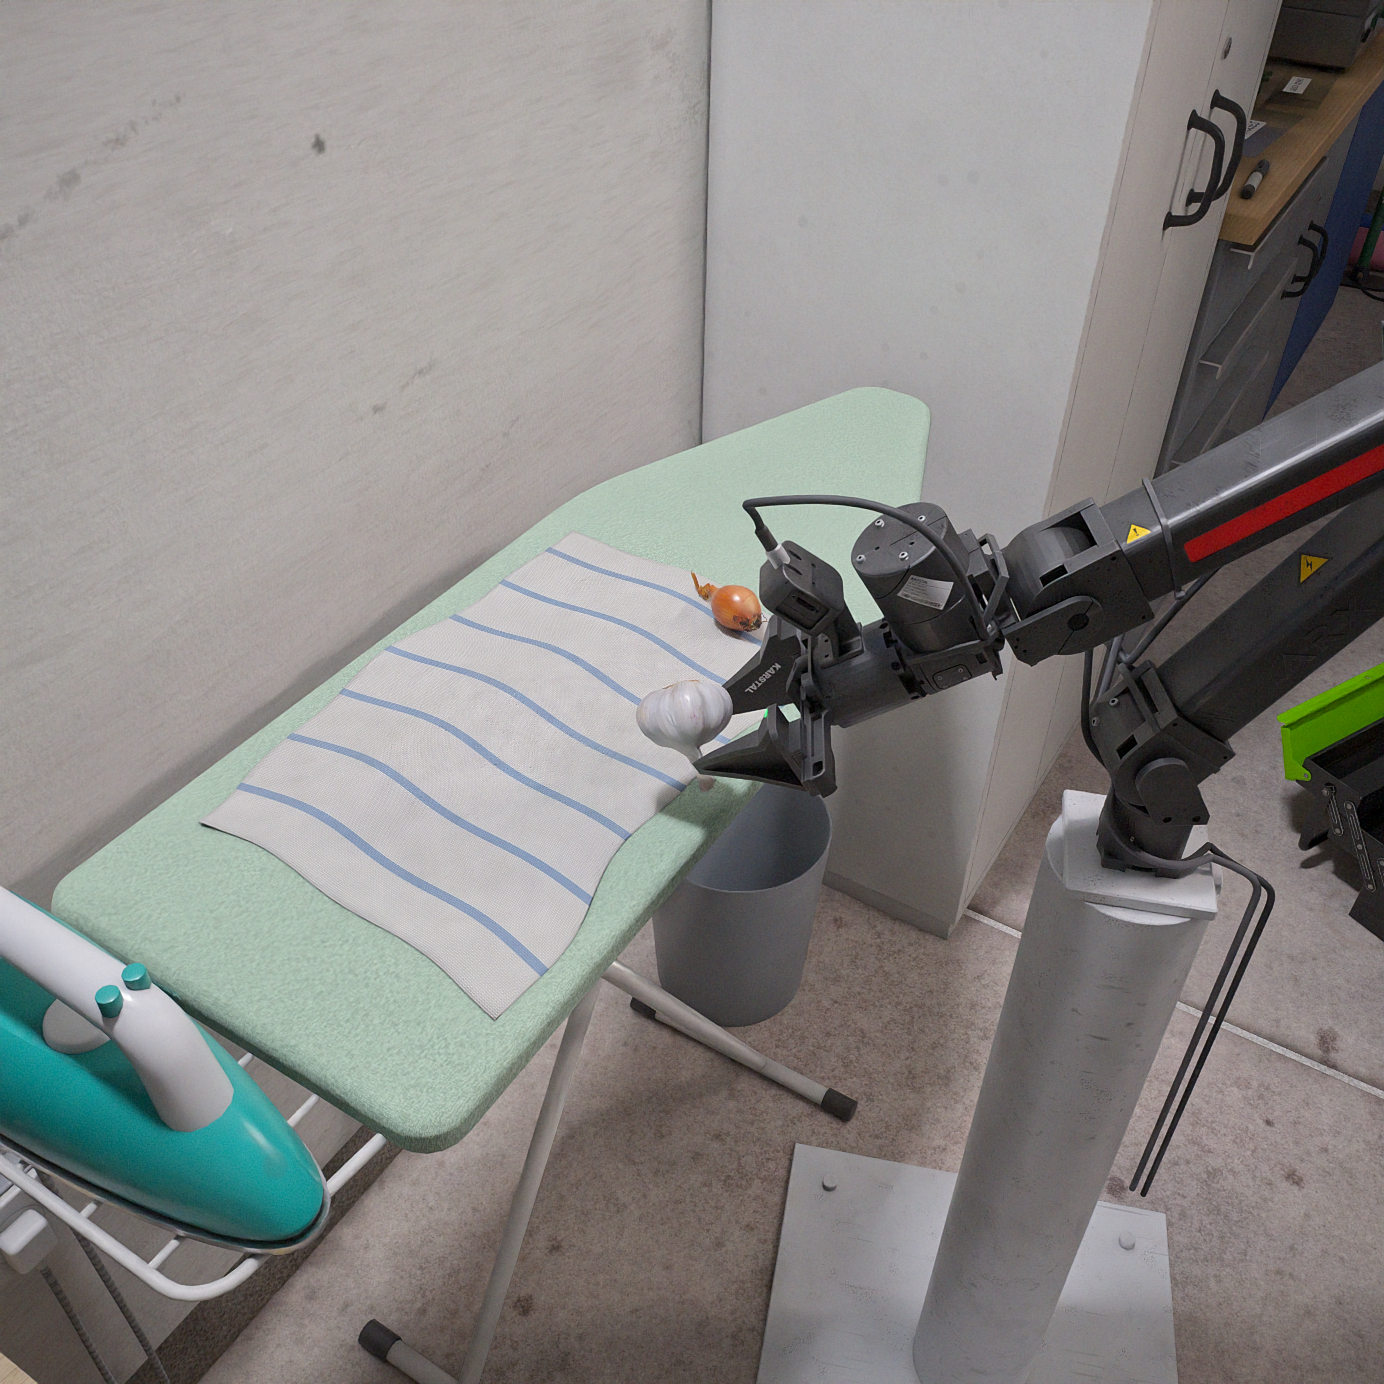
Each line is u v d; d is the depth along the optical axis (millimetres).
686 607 1118
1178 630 2587
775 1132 1728
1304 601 809
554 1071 1365
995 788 1840
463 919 852
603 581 1145
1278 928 2008
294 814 922
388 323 1139
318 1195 701
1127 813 922
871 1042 1838
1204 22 1345
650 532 1207
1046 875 983
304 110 983
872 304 1470
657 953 1861
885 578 769
